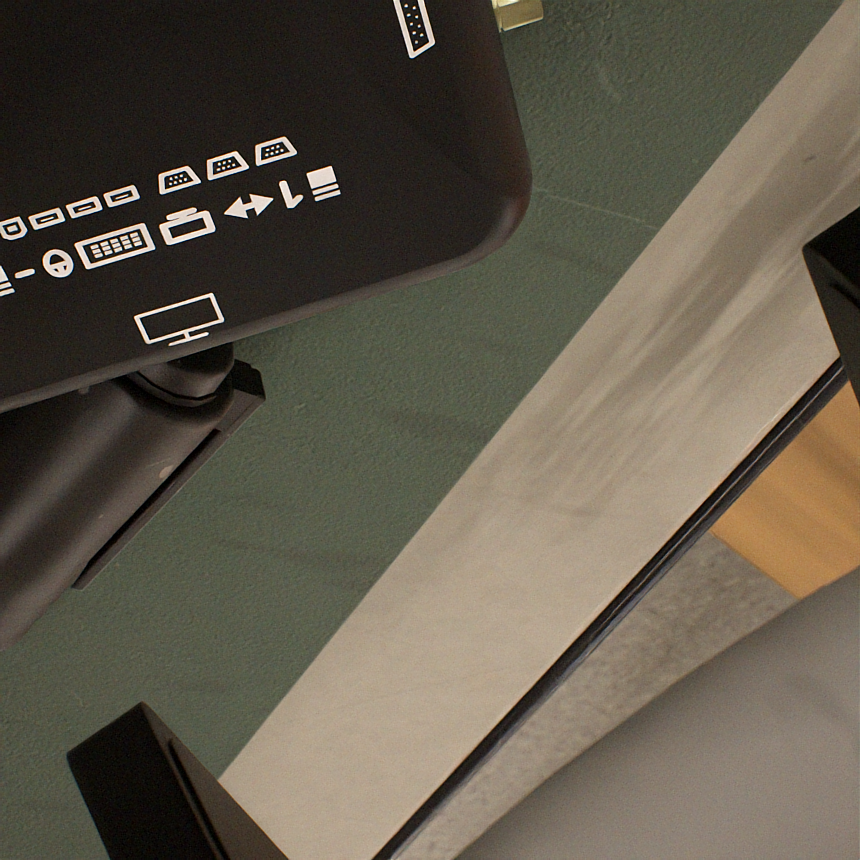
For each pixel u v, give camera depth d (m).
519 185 0.173
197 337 0.177
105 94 0.154
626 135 0.207
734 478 0.267
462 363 0.229
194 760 0.093
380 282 0.177
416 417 0.235
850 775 0.058
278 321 0.178
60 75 0.152
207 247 0.169
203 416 0.199
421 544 0.259
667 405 0.249
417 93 0.162
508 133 0.169
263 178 0.164
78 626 0.251
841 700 0.060
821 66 0.210
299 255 0.172
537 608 0.277
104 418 0.196
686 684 0.065
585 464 0.254
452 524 0.258
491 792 2.217
